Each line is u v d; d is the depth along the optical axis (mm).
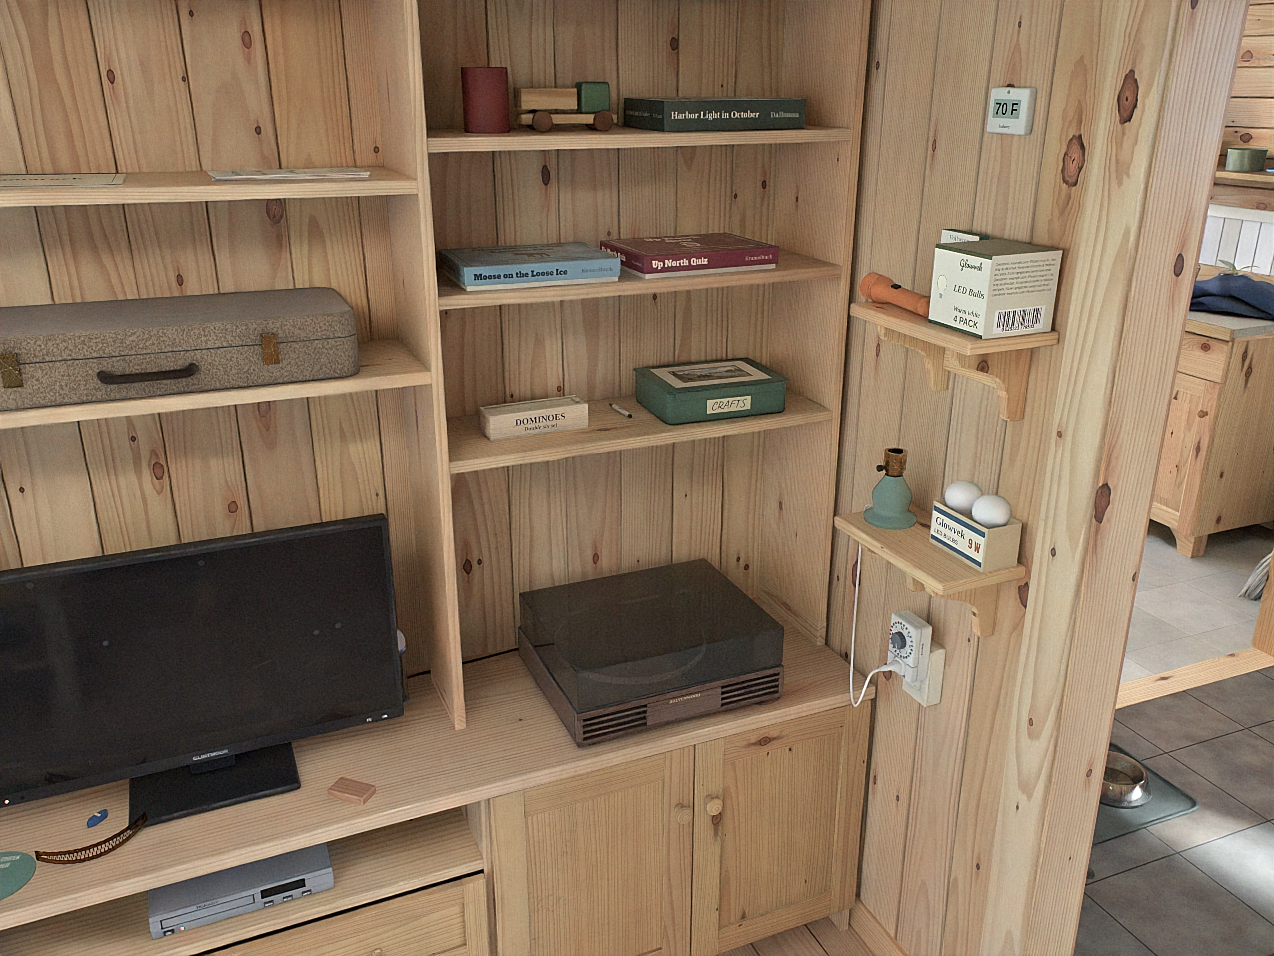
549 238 2017
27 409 1549
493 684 2137
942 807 2025
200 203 1763
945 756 1993
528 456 1872
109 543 1879
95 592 1648
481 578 2193
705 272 1921
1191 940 2357
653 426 2005
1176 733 3079
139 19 1650
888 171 1905
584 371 2134
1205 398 3989
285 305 1723
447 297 1724
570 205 2012
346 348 1697
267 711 1823
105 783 1753
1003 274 1518
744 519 2411
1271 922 2411
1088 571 1607
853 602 2205
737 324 2240
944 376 1824
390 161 1804
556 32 1901
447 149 1649
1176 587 3940
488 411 1944
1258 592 3823
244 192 1556
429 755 1917
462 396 2049
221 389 1643
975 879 1965
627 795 1984
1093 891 2489
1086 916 2417
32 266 1699
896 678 2102
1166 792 2823
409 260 1779
